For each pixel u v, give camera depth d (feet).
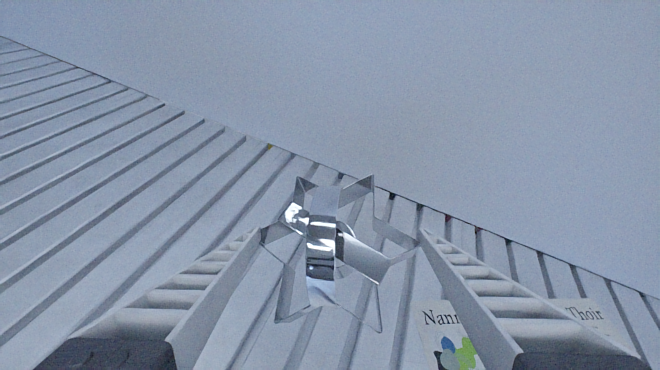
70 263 0.698
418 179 1.024
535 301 0.267
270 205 0.956
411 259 0.937
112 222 0.803
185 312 0.256
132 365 0.200
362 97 0.900
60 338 0.583
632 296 0.938
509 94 0.728
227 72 1.054
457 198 1.009
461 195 0.994
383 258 0.434
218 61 1.037
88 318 0.629
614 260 0.920
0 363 0.538
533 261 0.977
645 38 0.566
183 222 0.845
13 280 0.664
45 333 0.585
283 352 0.636
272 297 0.761
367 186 0.563
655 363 0.774
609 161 0.737
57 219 0.780
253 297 0.715
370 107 0.912
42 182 0.862
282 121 1.104
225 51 0.996
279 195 0.998
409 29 0.723
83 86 1.294
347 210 1.002
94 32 1.202
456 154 0.899
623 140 0.694
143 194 0.896
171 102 1.303
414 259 0.911
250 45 0.939
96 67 1.357
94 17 1.144
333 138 1.057
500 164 0.862
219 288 0.311
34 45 1.446
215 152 1.111
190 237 0.811
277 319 0.428
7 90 1.172
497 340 0.232
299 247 0.894
